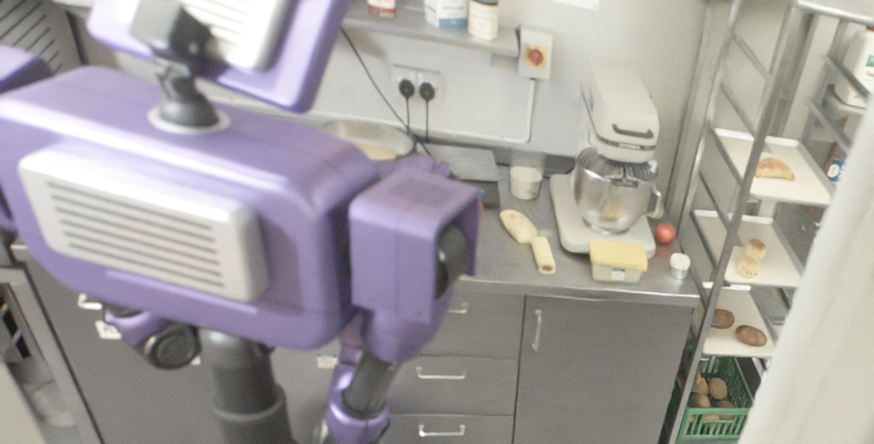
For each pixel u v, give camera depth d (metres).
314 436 1.507
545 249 2.195
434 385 2.285
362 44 2.237
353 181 1.168
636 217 2.266
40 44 1.853
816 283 0.977
